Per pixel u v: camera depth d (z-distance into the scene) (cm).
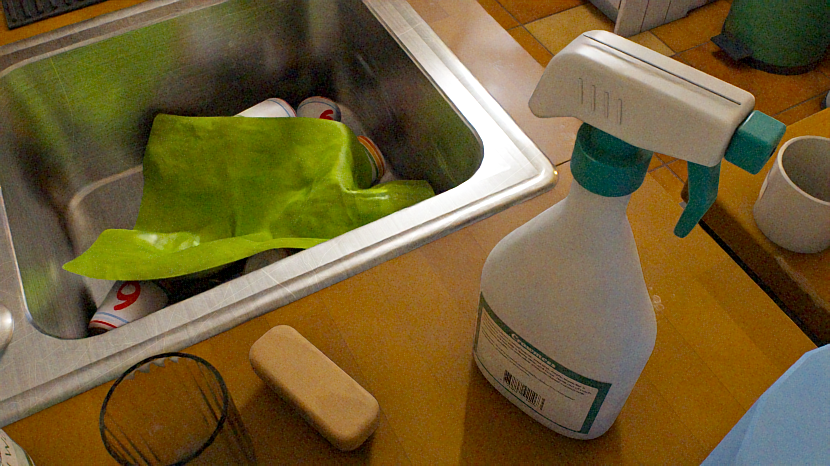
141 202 78.7
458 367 48.8
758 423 25.8
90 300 72.0
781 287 55.1
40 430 46.0
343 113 89.0
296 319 51.2
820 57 205.4
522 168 59.8
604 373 38.0
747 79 204.1
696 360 49.1
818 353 27.6
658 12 214.0
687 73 26.6
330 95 89.1
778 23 194.3
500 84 66.7
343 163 72.3
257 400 47.3
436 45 69.6
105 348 49.4
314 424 43.6
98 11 74.2
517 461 44.8
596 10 224.3
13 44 70.3
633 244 34.9
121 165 82.1
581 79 28.0
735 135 25.2
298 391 44.1
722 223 58.6
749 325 50.7
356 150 75.8
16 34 71.9
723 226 58.6
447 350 49.6
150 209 78.3
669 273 53.5
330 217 70.1
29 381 47.8
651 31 217.8
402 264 54.1
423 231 55.5
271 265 53.8
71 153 77.8
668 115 26.2
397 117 77.2
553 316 37.5
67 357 49.0
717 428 46.0
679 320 51.0
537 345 39.7
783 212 52.8
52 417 46.5
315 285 52.6
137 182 82.1
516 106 64.8
